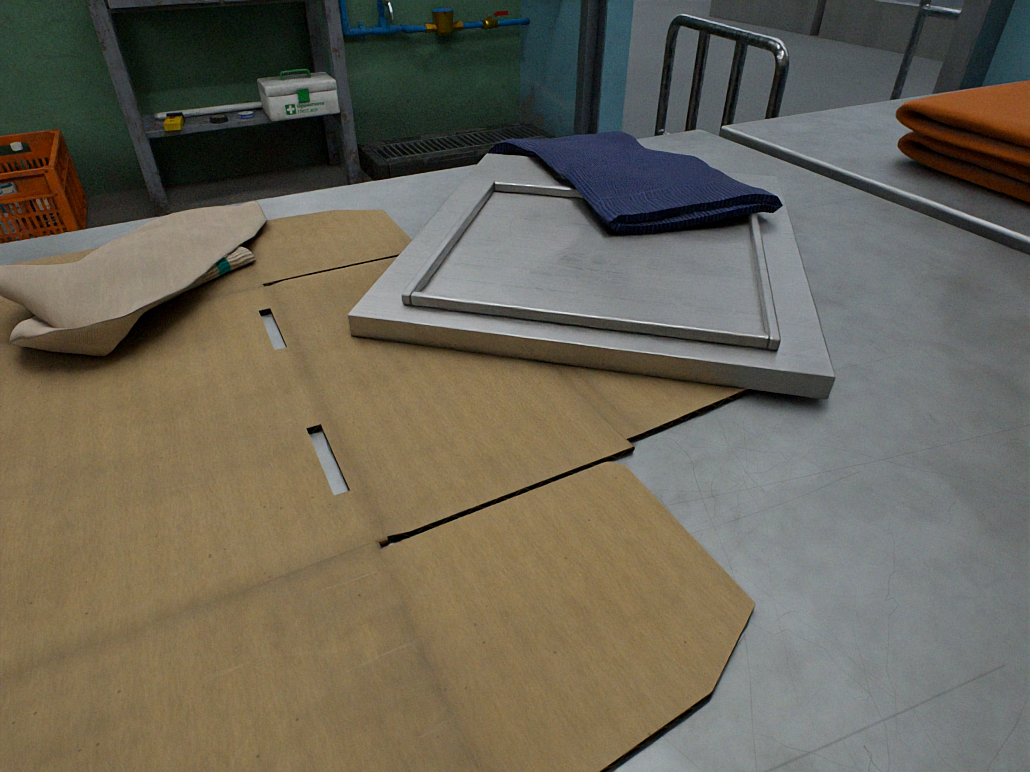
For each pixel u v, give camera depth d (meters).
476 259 0.292
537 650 0.150
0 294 0.253
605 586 0.164
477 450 0.205
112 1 1.973
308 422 0.215
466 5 2.867
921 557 0.175
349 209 0.373
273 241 0.330
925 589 0.167
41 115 2.366
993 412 0.226
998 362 0.252
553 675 0.145
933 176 0.428
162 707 0.138
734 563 0.174
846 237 0.346
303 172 2.817
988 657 0.152
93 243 0.335
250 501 0.187
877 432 0.217
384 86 2.888
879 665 0.150
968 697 0.144
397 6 2.739
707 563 0.170
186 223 0.345
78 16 2.267
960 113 0.398
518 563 0.170
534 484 0.193
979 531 0.183
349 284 0.293
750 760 0.133
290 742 0.133
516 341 0.242
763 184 0.374
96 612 0.157
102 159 2.531
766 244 0.307
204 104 2.597
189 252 0.295
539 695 0.141
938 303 0.289
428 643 0.151
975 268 0.318
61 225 2.124
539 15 2.867
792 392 0.228
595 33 2.537
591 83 2.645
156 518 0.181
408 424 0.215
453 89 3.041
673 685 0.143
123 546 0.173
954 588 0.167
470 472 0.197
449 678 0.144
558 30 2.770
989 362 0.251
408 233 0.346
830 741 0.136
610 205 0.318
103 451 0.203
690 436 0.215
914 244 0.340
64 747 0.131
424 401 0.225
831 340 0.263
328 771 0.128
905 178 0.424
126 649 0.149
